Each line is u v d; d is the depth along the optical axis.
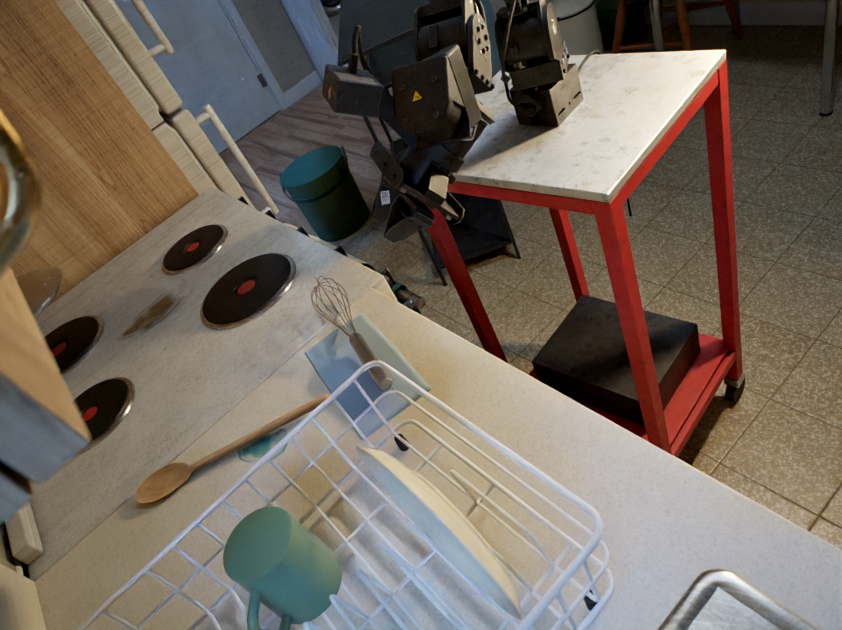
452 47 0.597
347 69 0.630
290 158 3.842
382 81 2.219
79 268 1.425
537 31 0.931
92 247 1.426
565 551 0.556
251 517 0.591
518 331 2.083
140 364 1.080
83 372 1.134
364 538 0.669
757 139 2.308
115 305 1.274
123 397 1.014
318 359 0.907
